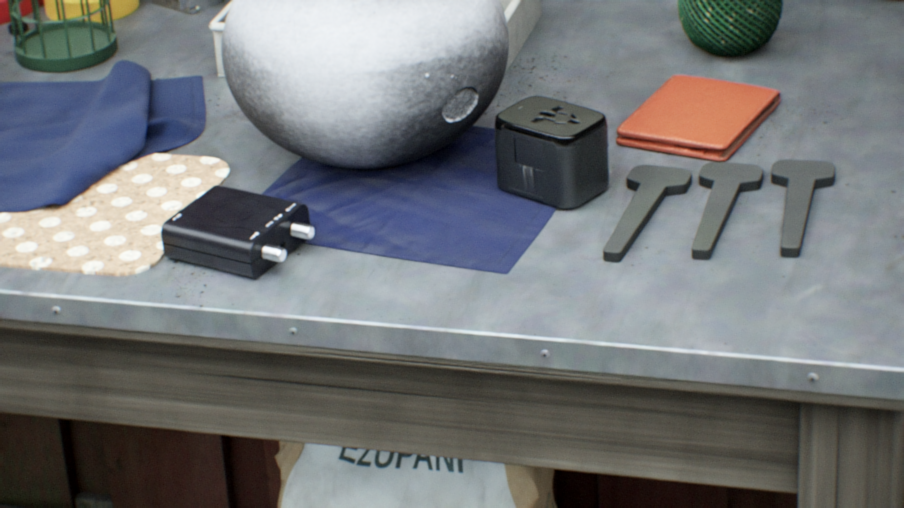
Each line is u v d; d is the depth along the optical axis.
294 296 1.394
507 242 1.442
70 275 1.436
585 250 1.428
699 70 1.677
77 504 2.296
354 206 1.501
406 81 1.453
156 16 1.840
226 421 1.473
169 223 1.435
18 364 1.497
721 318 1.340
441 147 1.521
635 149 1.559
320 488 1.755
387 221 1.478
